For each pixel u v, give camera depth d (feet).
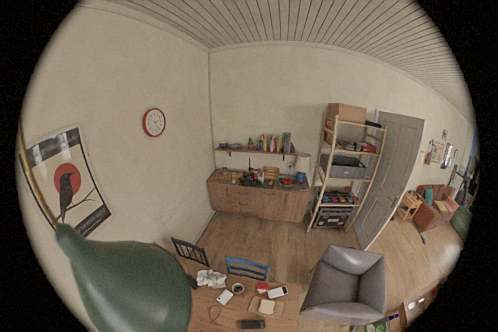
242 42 4.813
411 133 2.399
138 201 2.943
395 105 3.935
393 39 1.458
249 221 7.459
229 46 5.045
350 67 4.150
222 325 1.369
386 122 3.957
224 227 7.018
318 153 6.238
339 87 4.741
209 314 1.592
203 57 5.133
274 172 6.868
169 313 0.388
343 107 3.919
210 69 5.803
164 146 3.963
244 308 1.801
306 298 2.435
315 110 5.503
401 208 5.178
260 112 6.184
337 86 4.753
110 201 2.050
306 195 5.667
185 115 4.845
